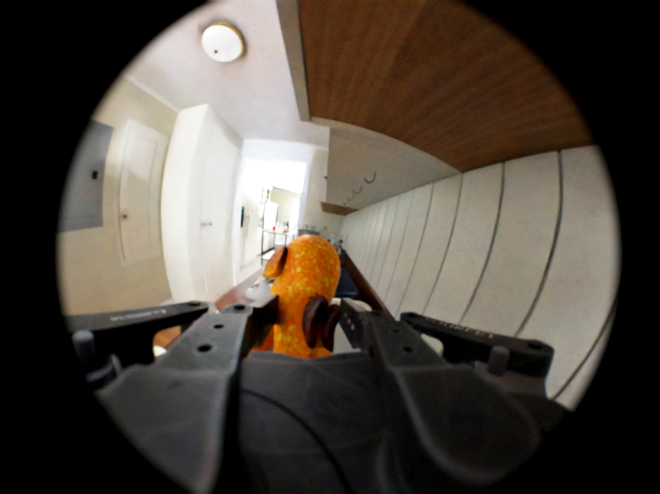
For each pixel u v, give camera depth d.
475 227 0.164
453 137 0.119
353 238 1.011
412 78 0.066
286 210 4.727
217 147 0.965
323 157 1.536
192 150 0.714
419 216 0.310
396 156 0.211
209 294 1.270
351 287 0.529
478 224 0.158
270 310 0.070
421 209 0.304
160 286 0.852
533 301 0.072
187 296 1.028
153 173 0.583
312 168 1.558
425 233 0.283
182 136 0.649
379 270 0.497
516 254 0.100
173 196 0.783
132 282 0.535
